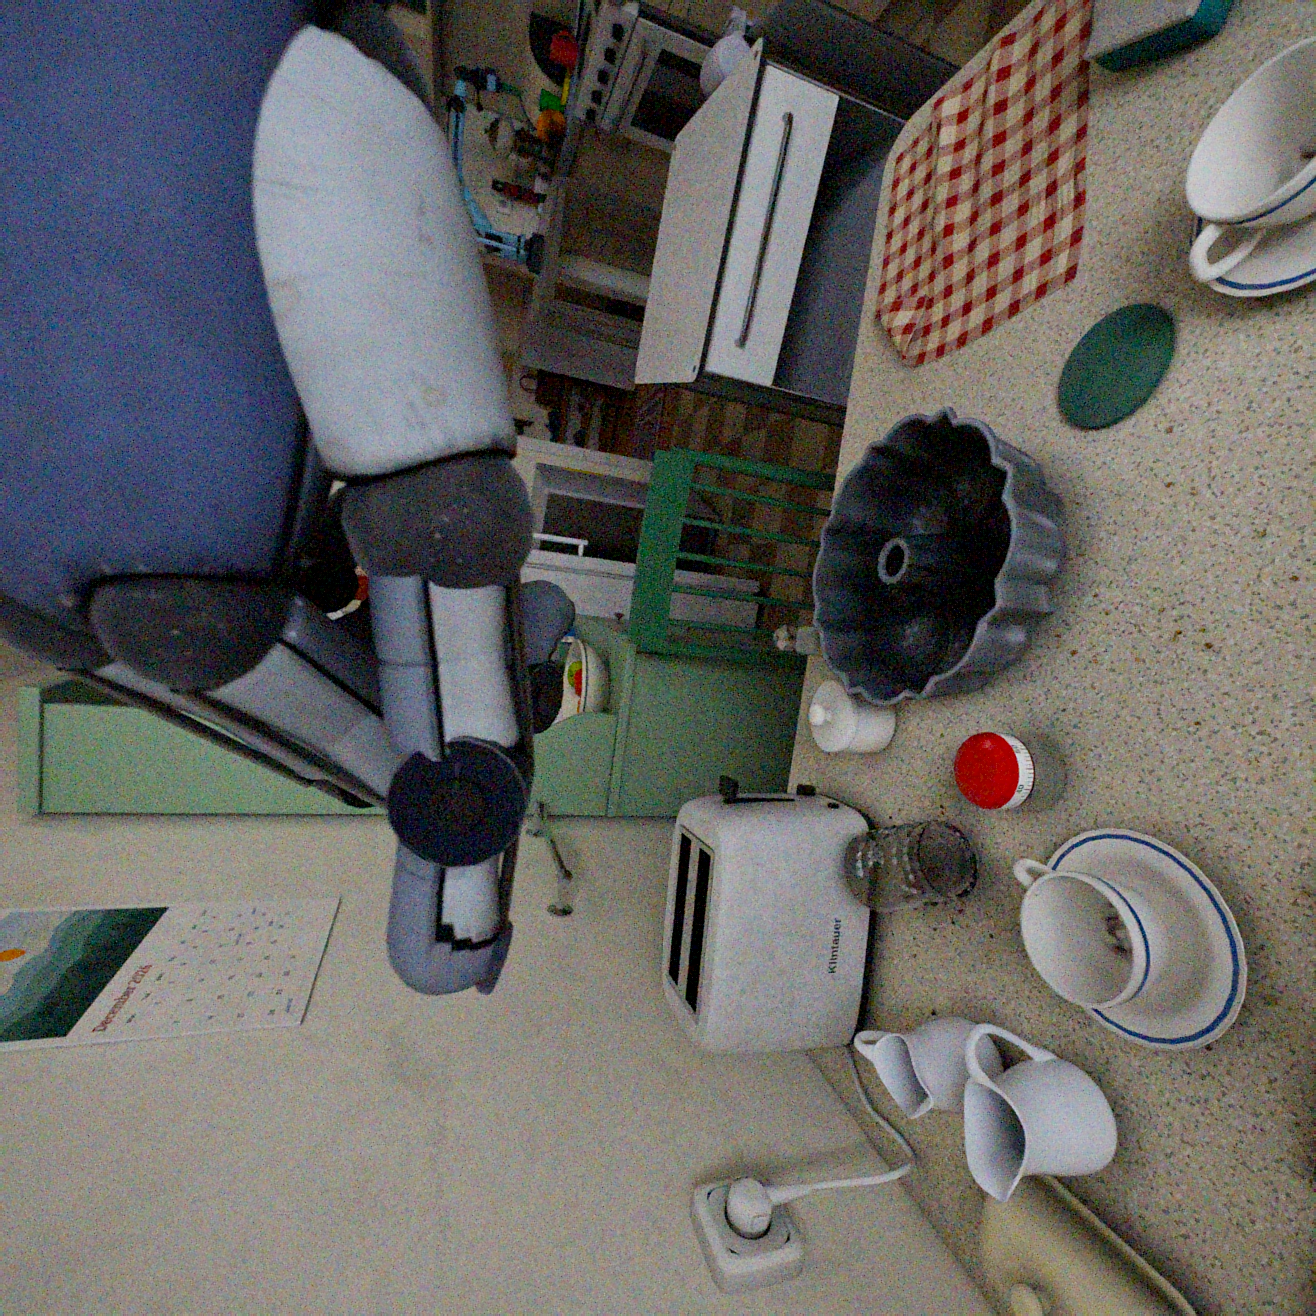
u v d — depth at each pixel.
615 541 3.059
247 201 0.058
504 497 0.076
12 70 0.051
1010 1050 0.543
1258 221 0.375
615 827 1.491
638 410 4.767
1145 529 0.473
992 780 0.507
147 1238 0.512
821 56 1.054
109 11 0.051
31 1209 0.522
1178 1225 0.417
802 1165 0.657
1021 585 0.492
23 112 0.052
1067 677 0.522
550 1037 0.791
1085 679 0.508
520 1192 0.590
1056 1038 0.506
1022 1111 0.435
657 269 1.313
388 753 0.093
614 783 1.496
